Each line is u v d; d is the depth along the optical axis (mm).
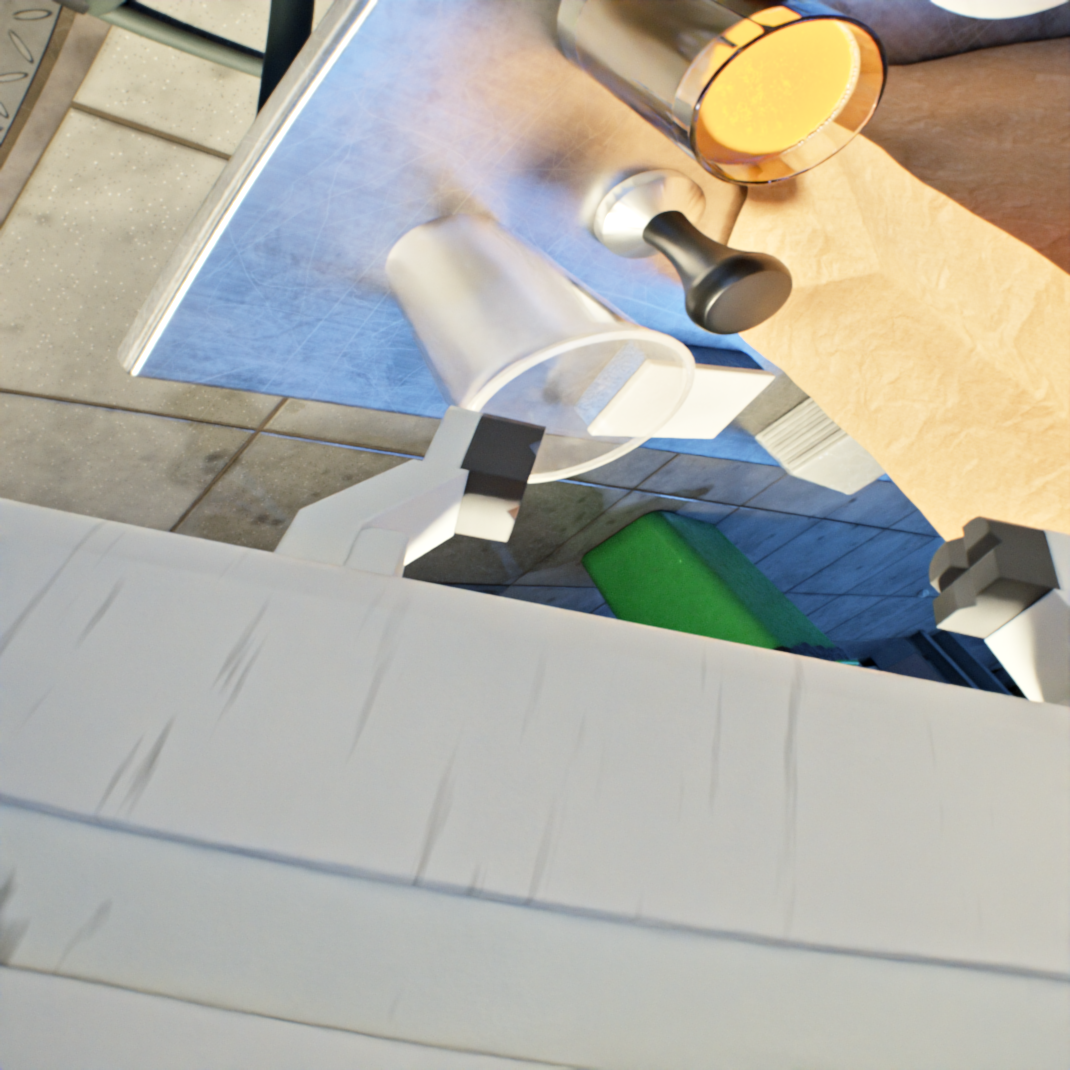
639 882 81
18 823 76
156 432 1154
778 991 78
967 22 383
